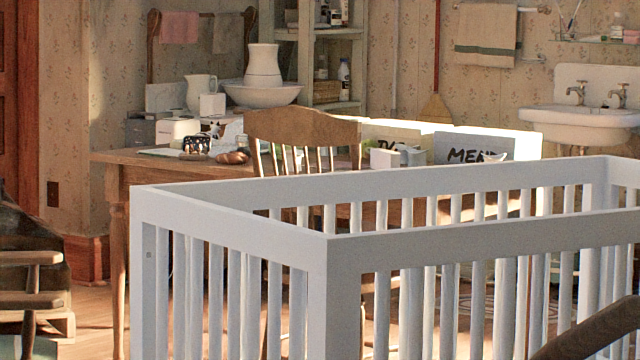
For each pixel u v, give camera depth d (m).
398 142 5.420
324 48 7.997
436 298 6.807
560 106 7.159
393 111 7.801
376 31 7.892
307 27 7.488
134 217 3.481
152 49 7.066
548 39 7.340
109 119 6.986
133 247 3.494
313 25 7.507
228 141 5.641
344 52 8.017
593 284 3.241
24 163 7.119
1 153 7.082
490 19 7.418
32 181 7.100
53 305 3.535
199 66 7.438
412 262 2.969
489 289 7.047
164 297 3.419
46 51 6.996
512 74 7.470
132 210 3.487
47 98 7.021
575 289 7.075
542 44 7.361
